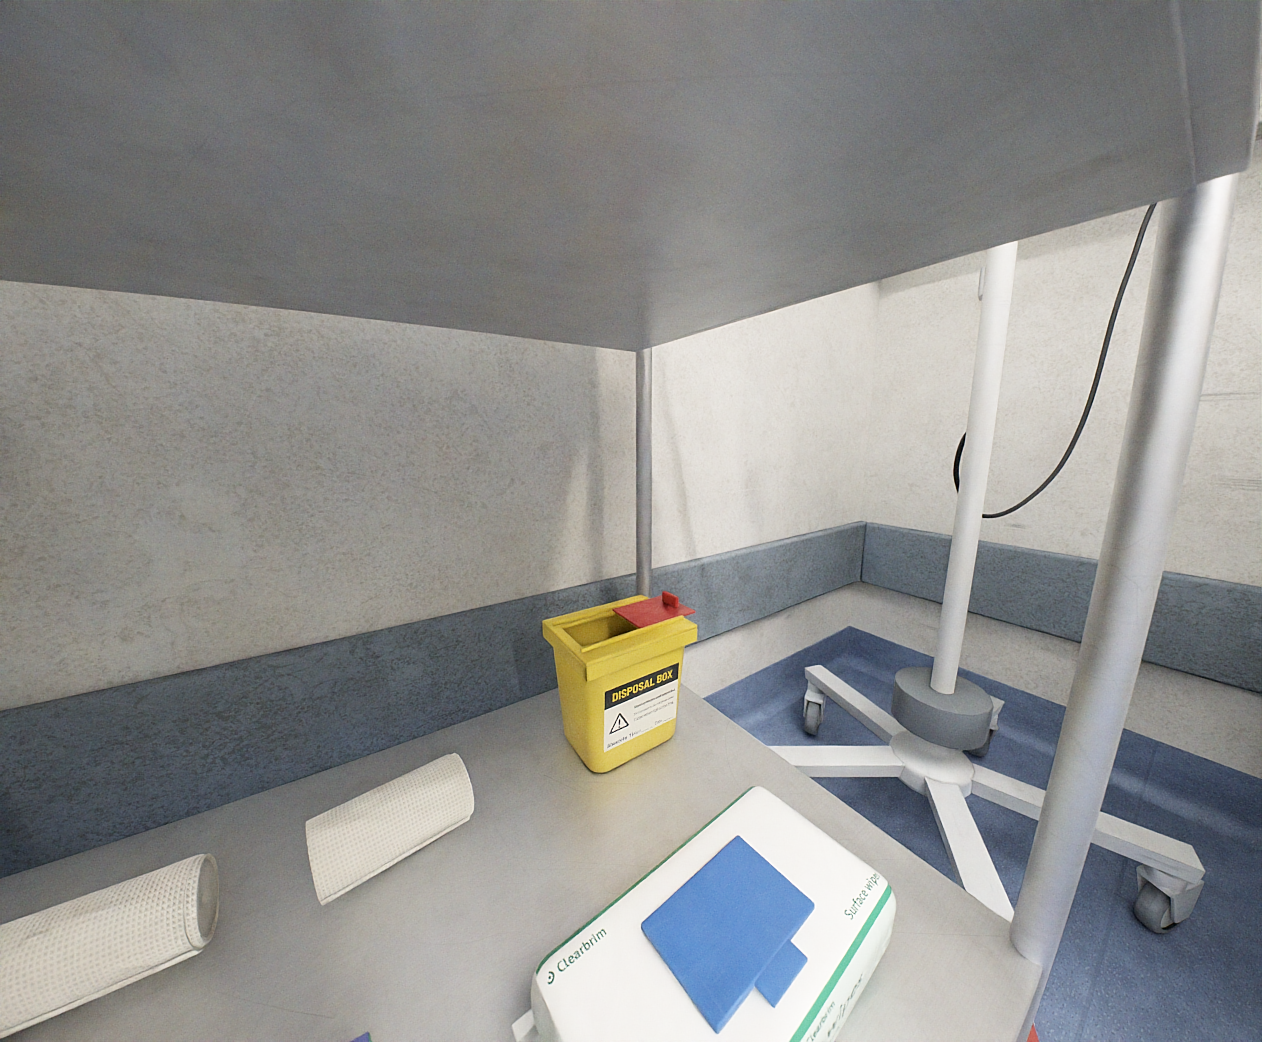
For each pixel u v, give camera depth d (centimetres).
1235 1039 37.0
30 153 13.2
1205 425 59.0
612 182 16.3
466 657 50.6
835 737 82.9
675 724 42.6
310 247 21.4
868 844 31.0
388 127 13.1
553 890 28.0
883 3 9.2
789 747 63.4
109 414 32.7
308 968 23.3
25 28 8.9
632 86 11.7
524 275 25.9
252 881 28.1
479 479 50.7
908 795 68.8
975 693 57.1
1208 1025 38.3
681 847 26.5
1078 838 21.3
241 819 32.9
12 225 17.6
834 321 87.1
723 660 82.6
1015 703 81.8
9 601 30.9
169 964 22.0
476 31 9.9
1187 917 48.3
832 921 21.8
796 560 87.7
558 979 19.5
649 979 19.5
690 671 77.5
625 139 13.9
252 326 37.0
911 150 14.3
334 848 26.2
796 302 31.4
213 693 37.3
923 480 92.5
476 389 49.0
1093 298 67.4
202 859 24.6
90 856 29.1
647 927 21.2
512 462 52.7
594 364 57.2
